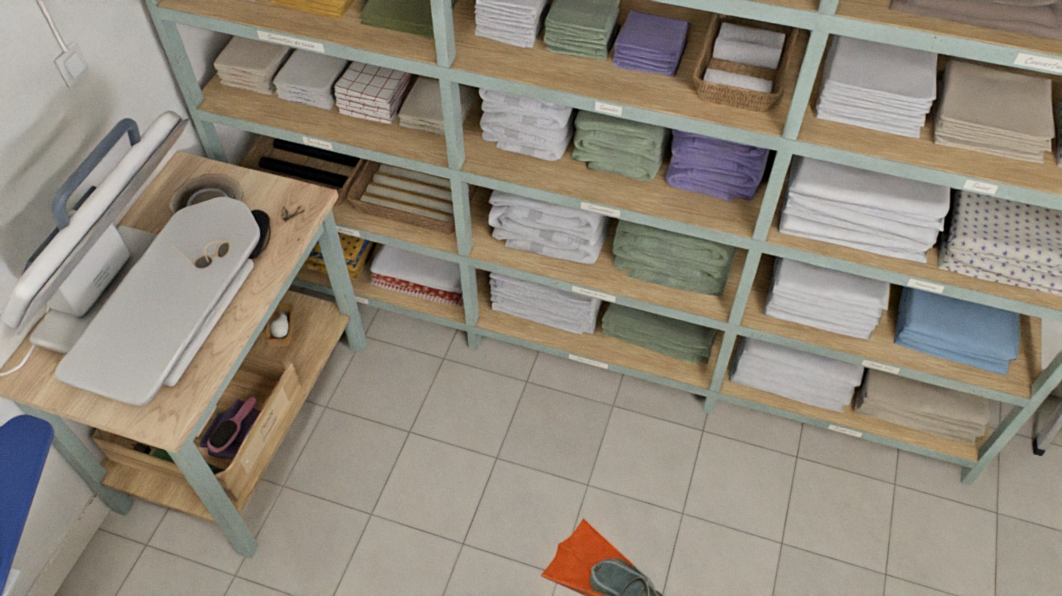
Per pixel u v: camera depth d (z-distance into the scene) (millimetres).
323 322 2938
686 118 2044
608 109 2096
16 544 1817
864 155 1965
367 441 2913
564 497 2788
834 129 2012
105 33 2270
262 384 2793
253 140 3056
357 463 2866
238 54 2609
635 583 2559
